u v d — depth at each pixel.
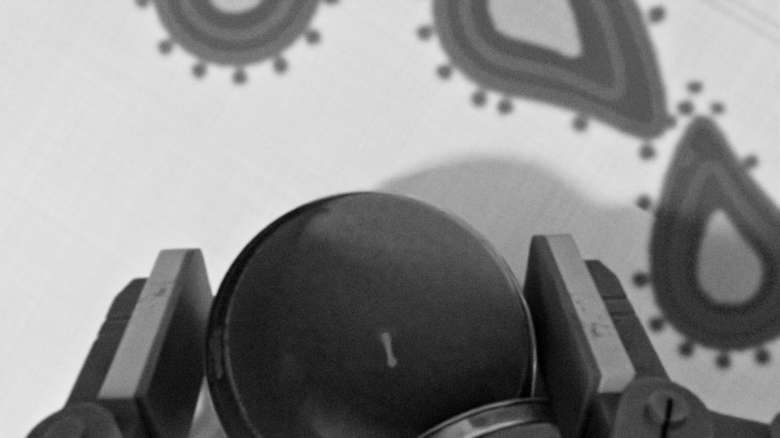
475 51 0.136
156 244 0.143
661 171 0.134
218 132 0.142
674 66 0.133
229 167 0.141
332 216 0.125
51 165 0.145
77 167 0.144
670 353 0.134
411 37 0.138
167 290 0.105
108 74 0.143
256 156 0.141
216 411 0.117
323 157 0.140
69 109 0.144
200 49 0.141
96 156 0.144
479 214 0.137
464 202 0.137
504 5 0.136
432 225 0.124
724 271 0.133
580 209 0.135
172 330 0.100
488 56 0.136
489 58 0.136
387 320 0.125
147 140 0.143
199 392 0.114
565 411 0.103
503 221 0.137
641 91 0.134
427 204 0.113
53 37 0.144
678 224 0.134
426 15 0.137
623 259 0.135
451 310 0.124
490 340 0.123
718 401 0.134
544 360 0.115
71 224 0.145
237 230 0.142
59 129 0.145
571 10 0.135
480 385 0.124
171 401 0.099
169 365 0.098
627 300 0.108
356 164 0.139
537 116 0.136
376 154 0.139
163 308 0.102
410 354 0.125
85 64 0.144
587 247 0.135
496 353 0.123
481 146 0.137
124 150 0.143
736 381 0.133
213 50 0.141
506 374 0.123
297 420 0.127
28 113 0.145
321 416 0.126
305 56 0.140
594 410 0.094
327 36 0.139
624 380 0.091
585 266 0.110
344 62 0.139
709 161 0.133
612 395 0.092
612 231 0.135
